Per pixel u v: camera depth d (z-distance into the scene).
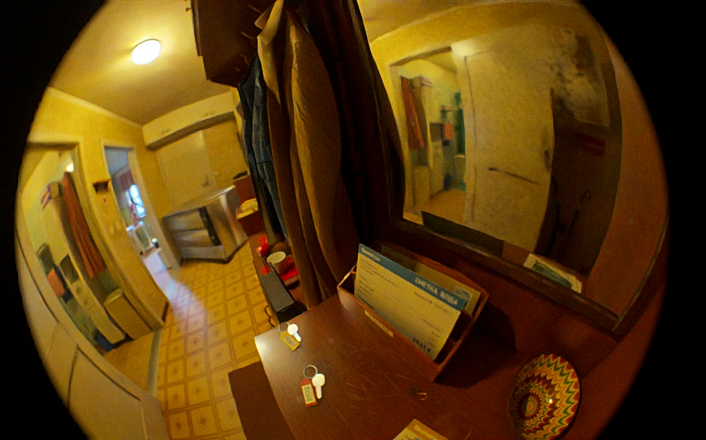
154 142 1.888
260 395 0.778
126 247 1.070
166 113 1.791
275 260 1.128
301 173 0.381
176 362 0.904
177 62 0.869
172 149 2.396
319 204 0.359
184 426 0.447
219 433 0.496
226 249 2.166
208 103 2.181
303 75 0.267
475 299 0.234
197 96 1.886
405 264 0.350
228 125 2.881
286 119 0.359
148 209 1.816
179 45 0.657
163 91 1.189
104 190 0.784
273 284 0.736
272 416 0.661
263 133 0.550
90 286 0.631
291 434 0.569
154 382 0.659
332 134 0.312
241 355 1.048
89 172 0.529
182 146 2.500
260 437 0.530
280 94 0.323
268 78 0.305
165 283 1.959
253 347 1.113
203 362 0.957
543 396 0.094
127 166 2.616
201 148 2.740
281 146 0.386
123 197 2.753
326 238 0.401
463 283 0.252
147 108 1.269
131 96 0.793
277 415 0.669
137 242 3.166
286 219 0.447
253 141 0.638
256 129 0.611
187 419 0.505
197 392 0.720
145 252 3.379
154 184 2.069
